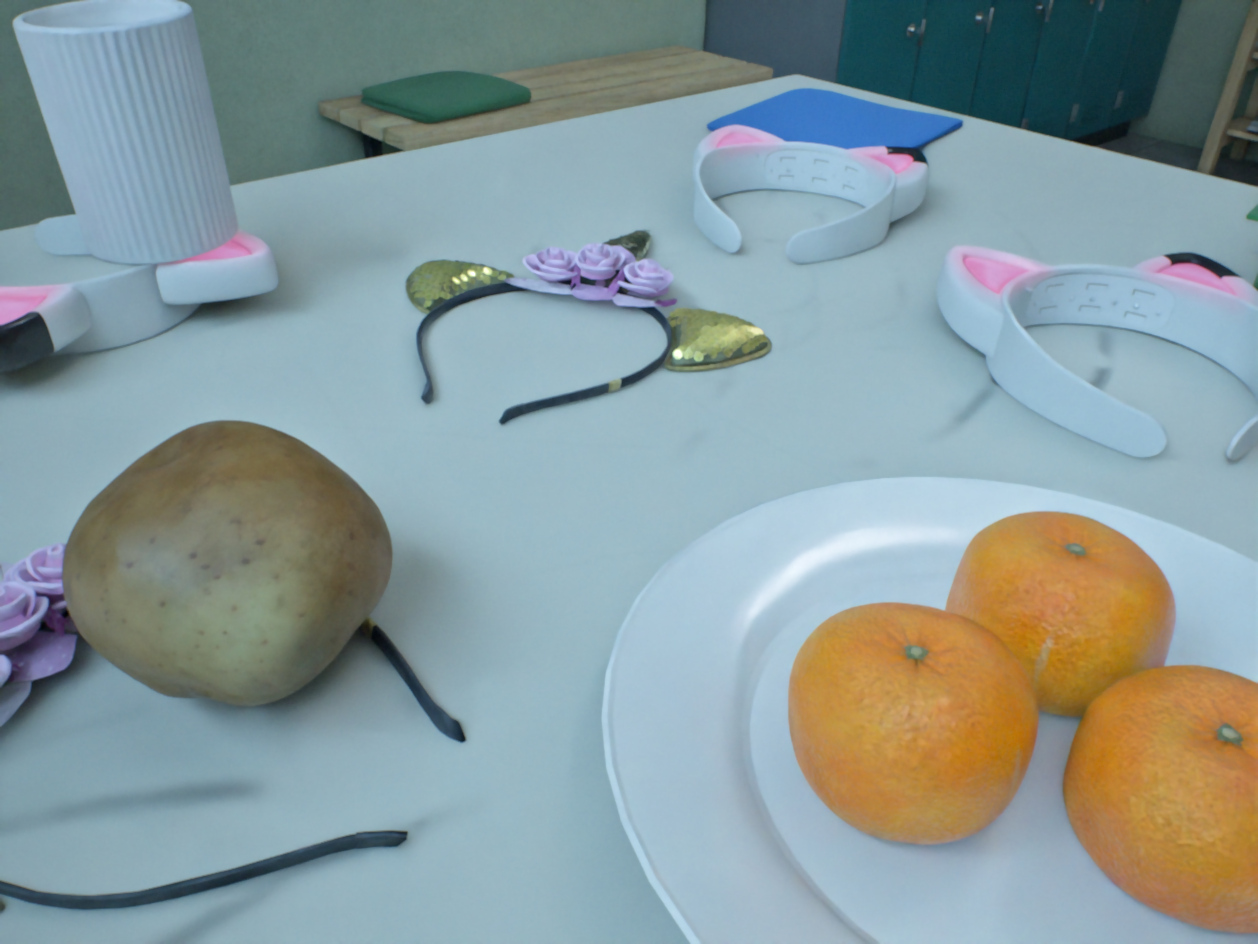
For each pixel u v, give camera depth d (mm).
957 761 241
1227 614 332
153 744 291
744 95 948
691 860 245
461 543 373
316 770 285
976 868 259
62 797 275
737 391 475
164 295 499
